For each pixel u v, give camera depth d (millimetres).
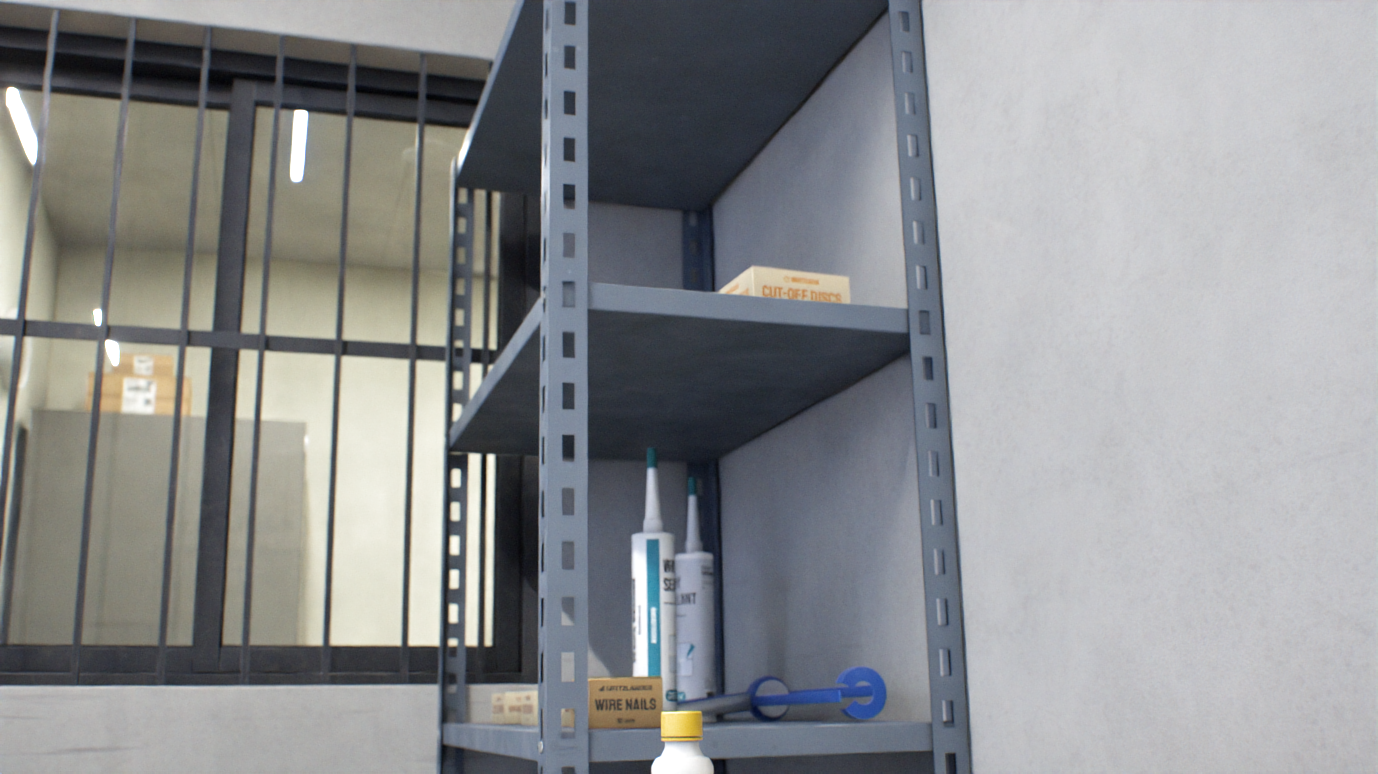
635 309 1266
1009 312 1247
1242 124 949
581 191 1273
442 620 1853
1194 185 998
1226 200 962
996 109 1289
